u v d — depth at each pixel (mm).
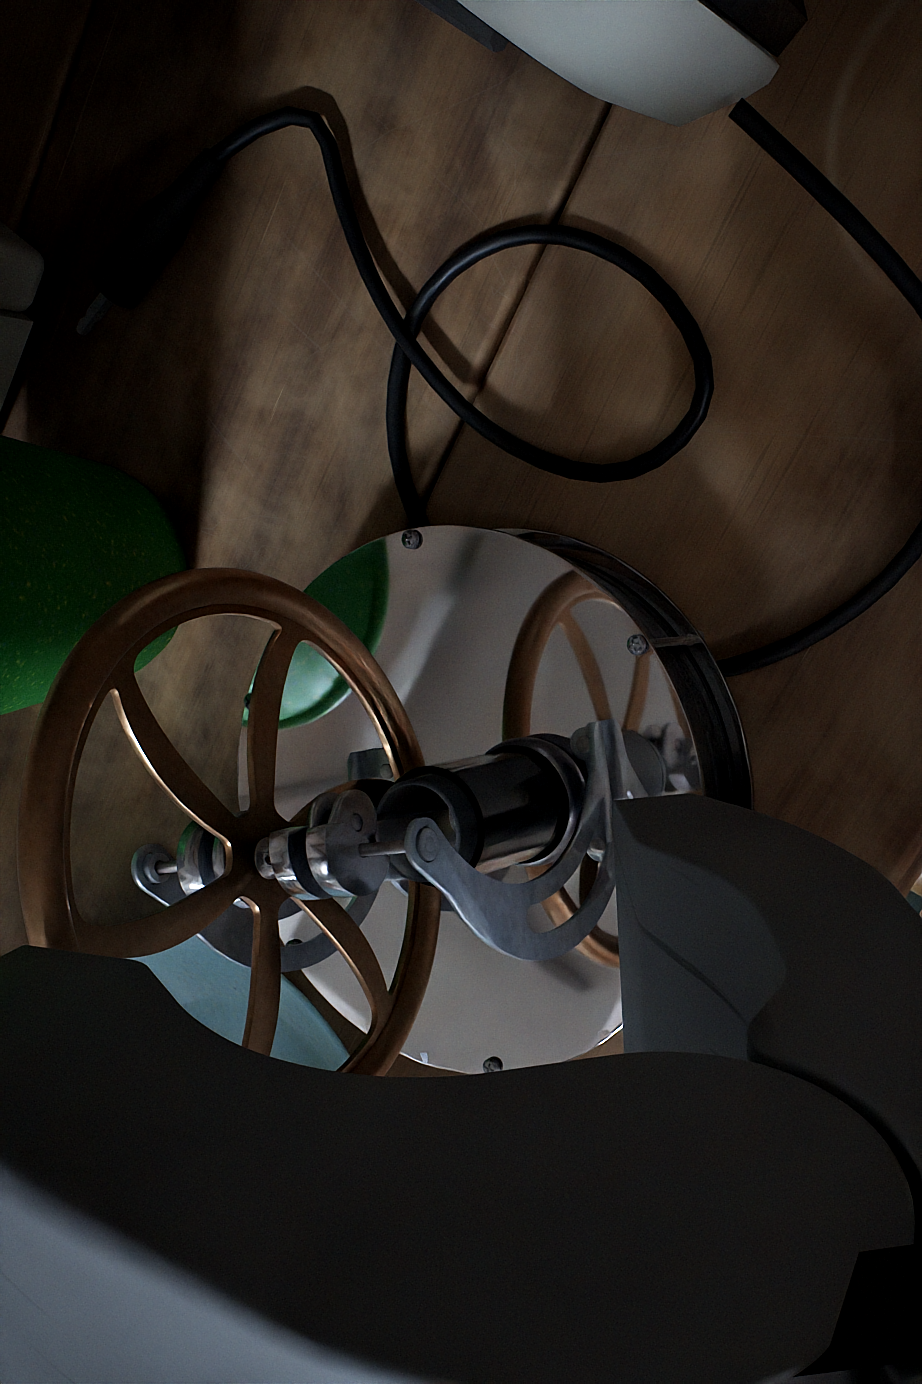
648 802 211
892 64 268
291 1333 111
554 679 287
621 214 294
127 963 168
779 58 277
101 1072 142
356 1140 130
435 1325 110
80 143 348
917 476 278
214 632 354
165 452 352
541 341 306
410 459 324
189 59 332
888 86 269
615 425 302
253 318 335
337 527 334
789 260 282
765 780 300
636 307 296
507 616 289
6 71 354
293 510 339
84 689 210
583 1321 110
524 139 301
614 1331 109
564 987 297
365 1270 116
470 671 295
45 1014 158
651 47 230
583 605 282
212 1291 115
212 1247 118
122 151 343
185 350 345
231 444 343
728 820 198
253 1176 126
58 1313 131
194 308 342
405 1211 122
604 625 281
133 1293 121
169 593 226
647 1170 125
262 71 324
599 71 235
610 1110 133
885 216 273
